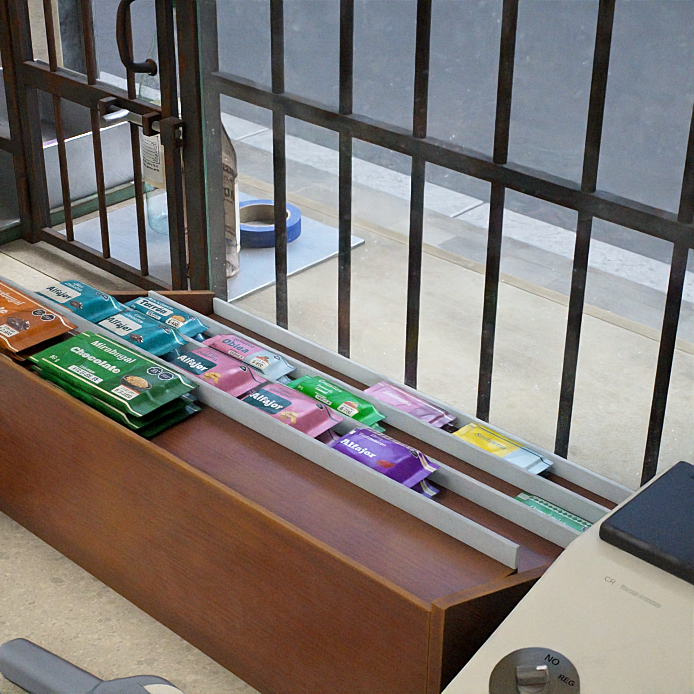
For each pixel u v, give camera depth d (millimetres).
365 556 996
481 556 998
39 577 1229
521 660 891
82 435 1151
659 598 907
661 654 875
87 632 1165
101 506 1173
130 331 1301
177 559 1116
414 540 1014
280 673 1069
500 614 964
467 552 1002
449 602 907
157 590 1158
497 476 1244
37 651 1088
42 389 1171
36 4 2244
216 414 1168
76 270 1792
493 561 992
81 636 1160
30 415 1203
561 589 928
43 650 1091
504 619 971
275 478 1084
